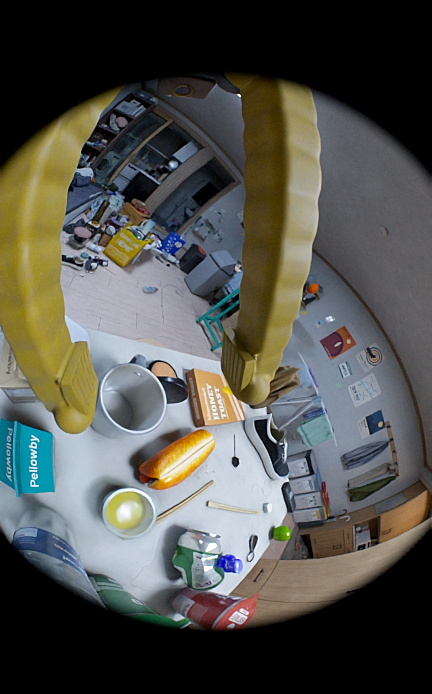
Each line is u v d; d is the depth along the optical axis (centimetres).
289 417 221.9
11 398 7.5
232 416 37.1
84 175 89.9
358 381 167.0
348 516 91.9
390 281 90.9
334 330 203.2
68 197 70.8
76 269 92.6
